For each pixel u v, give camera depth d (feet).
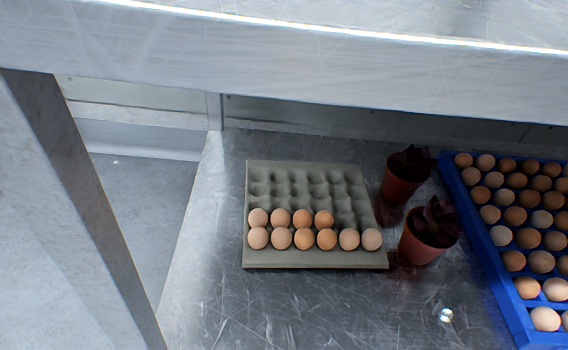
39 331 2.578
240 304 2.103
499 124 3.611
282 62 0.463
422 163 2.557
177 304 2.064
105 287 1.076
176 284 2.147
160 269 2.992
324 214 2.402
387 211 2.754
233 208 2.599
